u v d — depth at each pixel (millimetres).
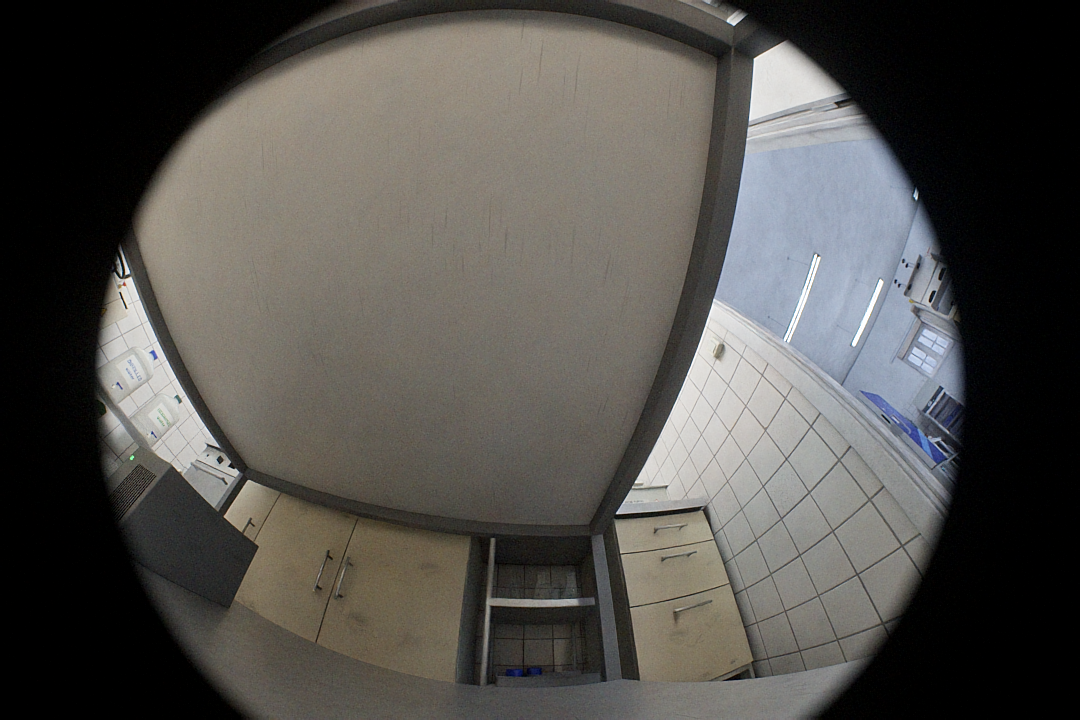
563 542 1176
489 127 259
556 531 815
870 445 331
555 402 538
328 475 726
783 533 577
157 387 699
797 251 2621
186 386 469
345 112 212
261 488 838
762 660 427
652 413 503
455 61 188
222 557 271
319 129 218
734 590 706
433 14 131
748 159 2007
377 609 613
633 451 576
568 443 605
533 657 921
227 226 272
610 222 343
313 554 698
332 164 261
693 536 928
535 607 691
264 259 333
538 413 554
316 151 241
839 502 401
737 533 800
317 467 705
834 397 471
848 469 395
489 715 182
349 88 187
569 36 165
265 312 398
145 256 228
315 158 248
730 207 273
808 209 2181
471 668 771
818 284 2854
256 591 492
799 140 453
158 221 197
